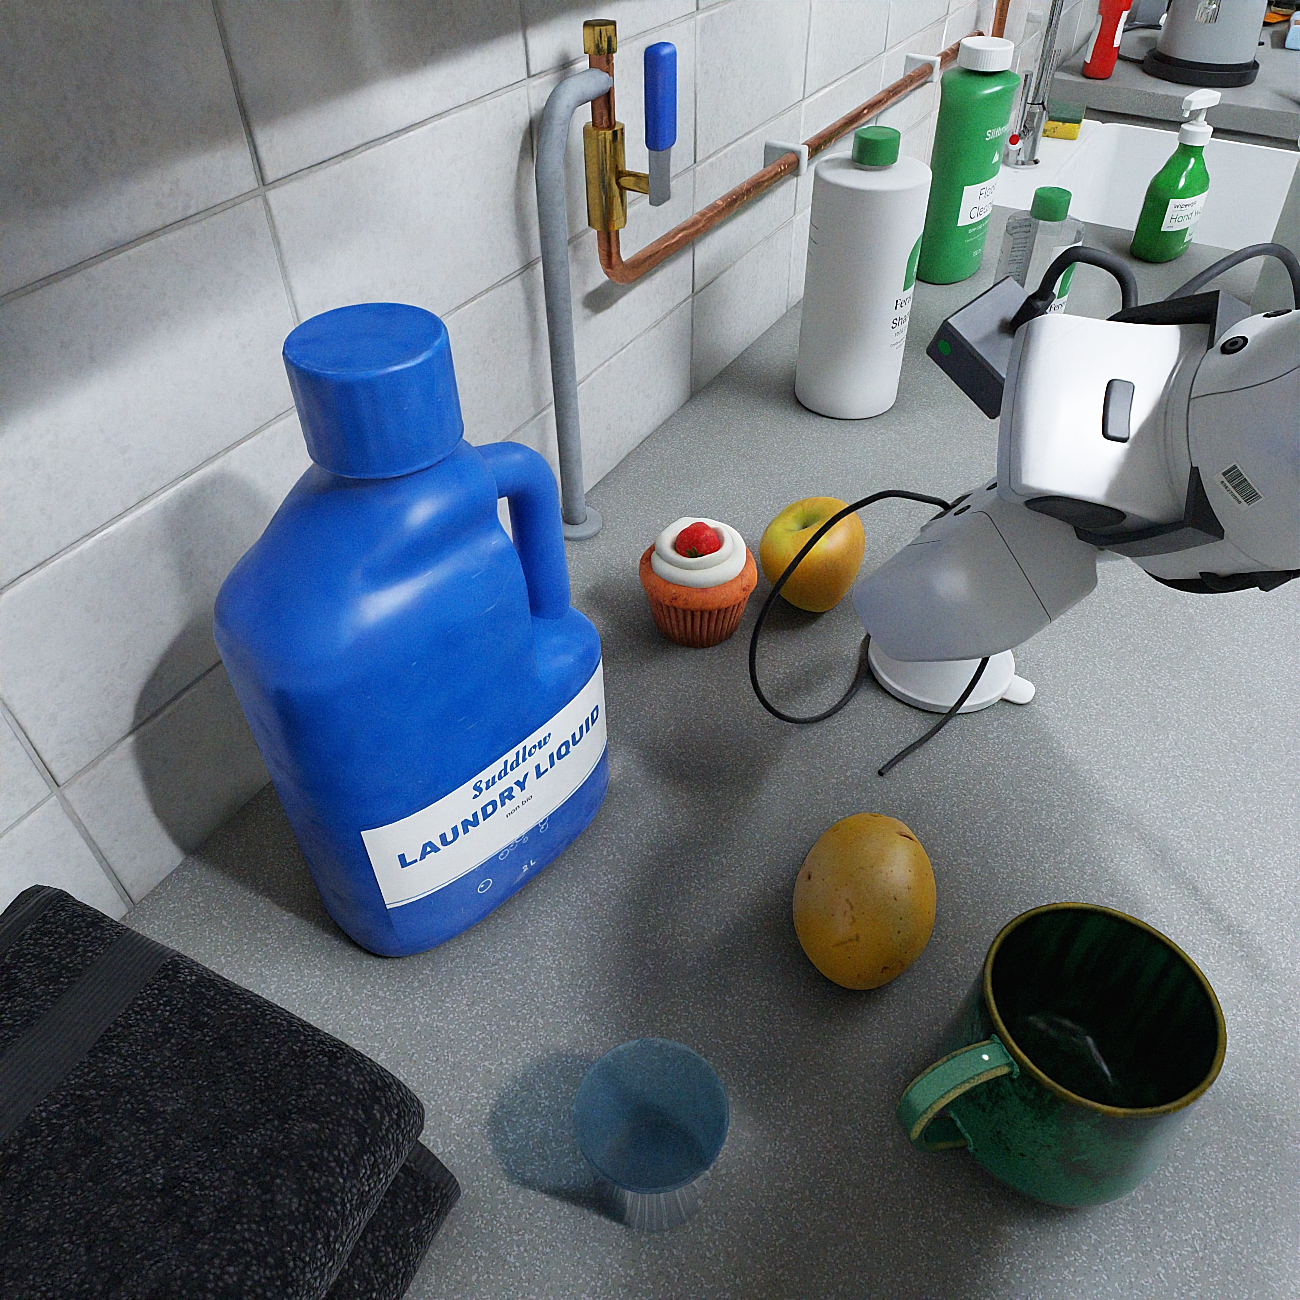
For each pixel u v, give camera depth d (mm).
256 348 478
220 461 483
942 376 916
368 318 362
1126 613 679
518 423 689
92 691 462
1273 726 603
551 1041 464
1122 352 344
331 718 376
